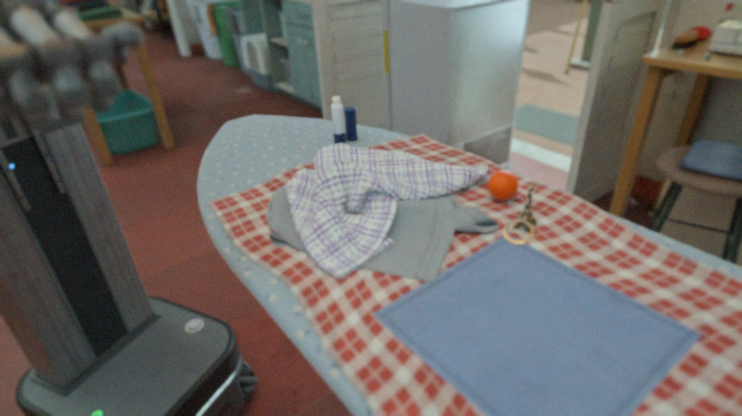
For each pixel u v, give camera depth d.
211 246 2.013
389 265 0.472
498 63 2.141
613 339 0.383
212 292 1.758
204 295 1.745
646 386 0.345
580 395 0.340
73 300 1.078
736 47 1.435
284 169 0.677
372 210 0.526
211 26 4.441
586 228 0.520
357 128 0.802
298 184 0.558
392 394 0.345
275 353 1.495
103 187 1.088
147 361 1.173
